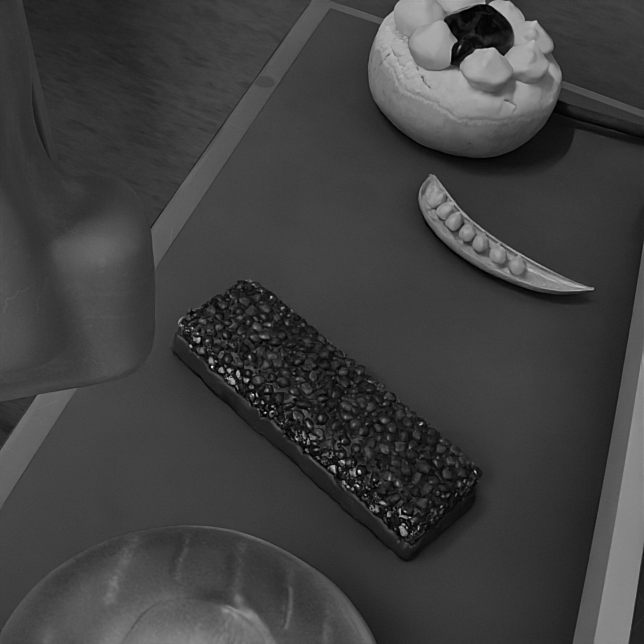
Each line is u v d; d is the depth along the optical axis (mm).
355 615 294
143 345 103
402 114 485
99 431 364
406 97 480
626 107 564
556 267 463
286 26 626
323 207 462
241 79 658
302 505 359
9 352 94
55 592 279
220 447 369
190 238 434
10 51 91
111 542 295
